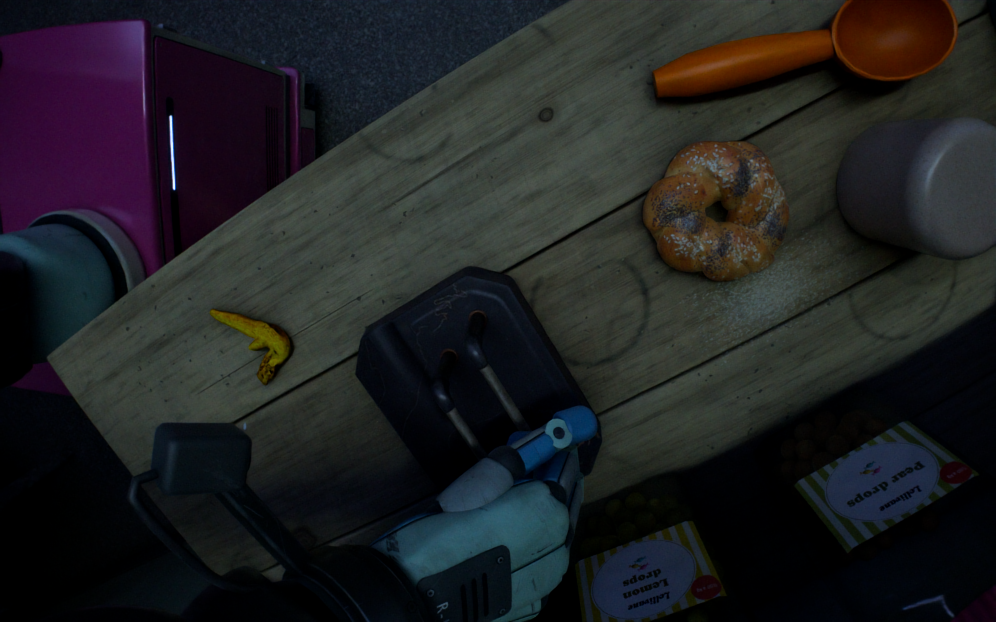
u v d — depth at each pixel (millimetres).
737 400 374
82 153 614
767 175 302
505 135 329
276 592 155
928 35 280
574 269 352
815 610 401
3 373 474
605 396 378
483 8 1102
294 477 410
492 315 340
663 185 313
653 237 335
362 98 1167
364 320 369
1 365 470
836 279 346
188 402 395
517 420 297
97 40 573
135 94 592
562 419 248
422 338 346
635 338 364
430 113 327
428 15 1110
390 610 160
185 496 422
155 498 424
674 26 305
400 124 330
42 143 612
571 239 346
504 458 227
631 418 382
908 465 279
